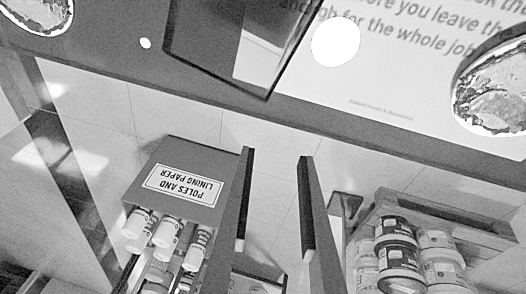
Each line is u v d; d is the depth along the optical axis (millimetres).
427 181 1643
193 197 1545
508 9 199
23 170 2686
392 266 1456
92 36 294
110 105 1823
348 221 2065
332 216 2069
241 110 312
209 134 1794
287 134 1648
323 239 62
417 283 1389
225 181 1660
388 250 1534
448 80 241
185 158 1735
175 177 1621
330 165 1734
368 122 288
